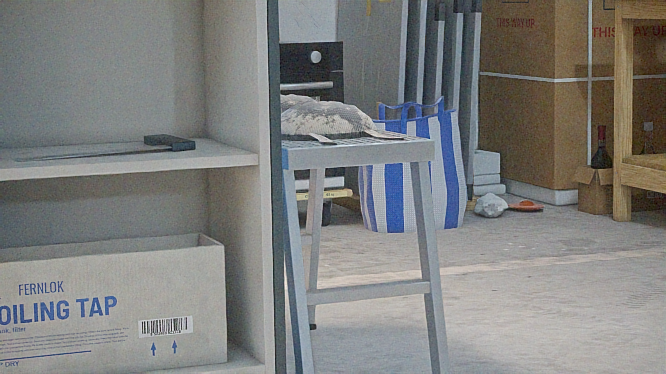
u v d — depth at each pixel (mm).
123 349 2349
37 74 2526
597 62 5190
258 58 2329
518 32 5369
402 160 2708
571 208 5159
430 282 2740
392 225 4694
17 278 2274
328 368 3019
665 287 3773
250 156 2355
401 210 4688
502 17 5481
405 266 4125
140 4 2576
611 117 5239
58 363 2313
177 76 2616
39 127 2538
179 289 2371
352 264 4170
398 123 4657
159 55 2599
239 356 2457
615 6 4770
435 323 2734
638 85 5263
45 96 2535
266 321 2389
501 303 3616
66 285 2303
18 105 2520
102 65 2565
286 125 2771
